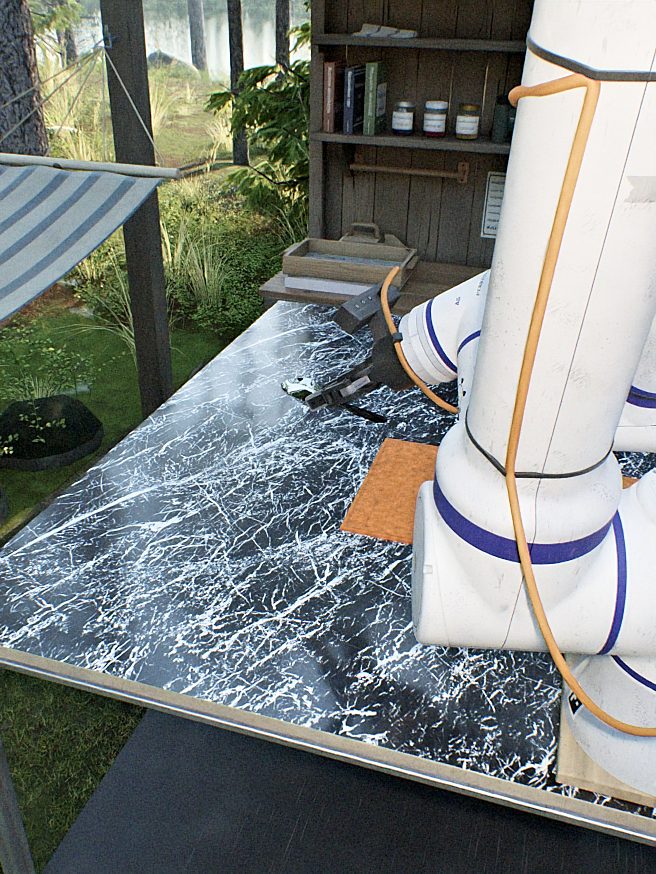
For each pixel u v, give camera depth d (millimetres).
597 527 636
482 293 875
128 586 1060
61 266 1876
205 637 979
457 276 2480
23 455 2922
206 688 907
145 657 947
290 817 1461
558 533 622
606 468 651
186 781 1524
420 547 745
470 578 684
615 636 703
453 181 2470
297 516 1213
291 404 1548
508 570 655
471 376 834
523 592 670
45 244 1967
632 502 725
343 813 1471
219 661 944
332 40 2233
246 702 890
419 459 1364
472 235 2527
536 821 1465
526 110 471
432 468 1338
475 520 641
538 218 489
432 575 692
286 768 1554
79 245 1958
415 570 790
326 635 987
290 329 1899
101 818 1451
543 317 499
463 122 2275
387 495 1262
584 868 1387
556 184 469
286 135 5138
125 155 2689
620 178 452
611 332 522
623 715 782
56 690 2011
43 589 1051
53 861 1377
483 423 614
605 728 795
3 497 2680
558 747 833
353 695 903
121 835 1423
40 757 1834
